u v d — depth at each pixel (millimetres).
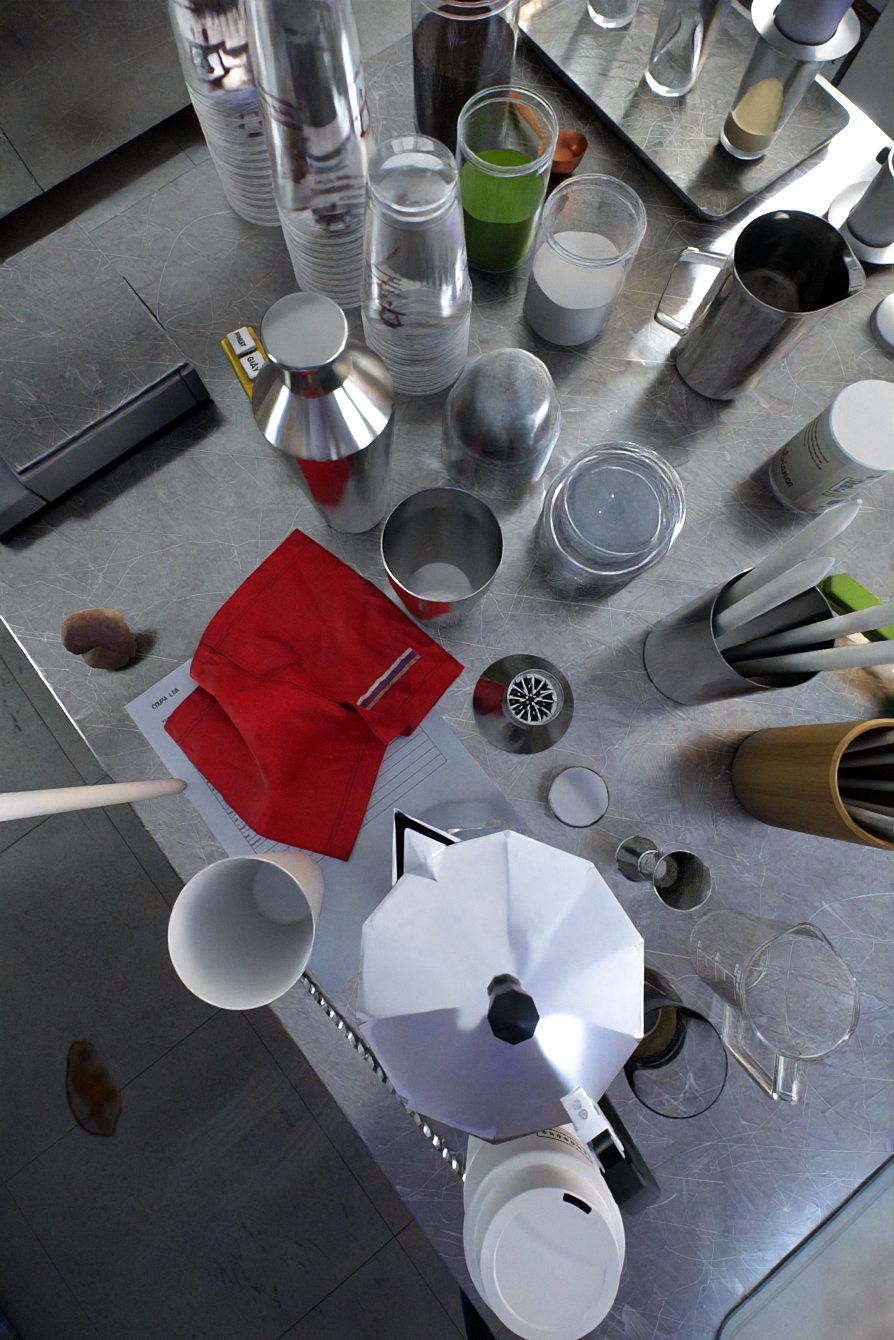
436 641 492
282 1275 1171
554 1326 293
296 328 305
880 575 503
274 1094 1226
